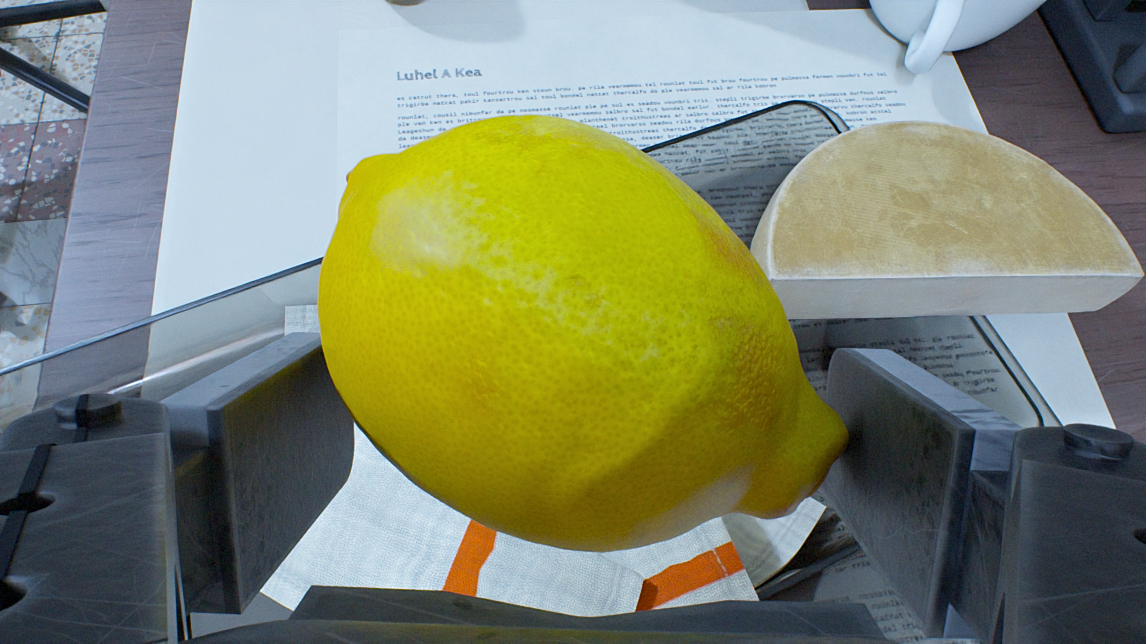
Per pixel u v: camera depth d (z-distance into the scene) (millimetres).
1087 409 282
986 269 239
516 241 73
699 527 225
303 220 295
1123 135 344
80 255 282
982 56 359
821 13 362
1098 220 254
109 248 284
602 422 74
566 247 74
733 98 335
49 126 1200
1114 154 339
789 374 86
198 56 326
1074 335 295
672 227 79
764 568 238
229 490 70
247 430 73
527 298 72
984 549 65
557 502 78
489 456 76
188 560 65
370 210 80
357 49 333
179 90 318
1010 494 52
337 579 208
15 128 1195
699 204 87
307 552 214
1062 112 347
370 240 78
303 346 92
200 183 299
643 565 224
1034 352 291
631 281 74
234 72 324
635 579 215
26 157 1172
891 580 81
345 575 208
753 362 80
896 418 81
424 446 79
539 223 74
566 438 74
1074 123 345
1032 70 358
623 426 74
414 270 74
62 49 1270
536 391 73
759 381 81
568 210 75
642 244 76
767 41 352
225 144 308
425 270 74
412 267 75
